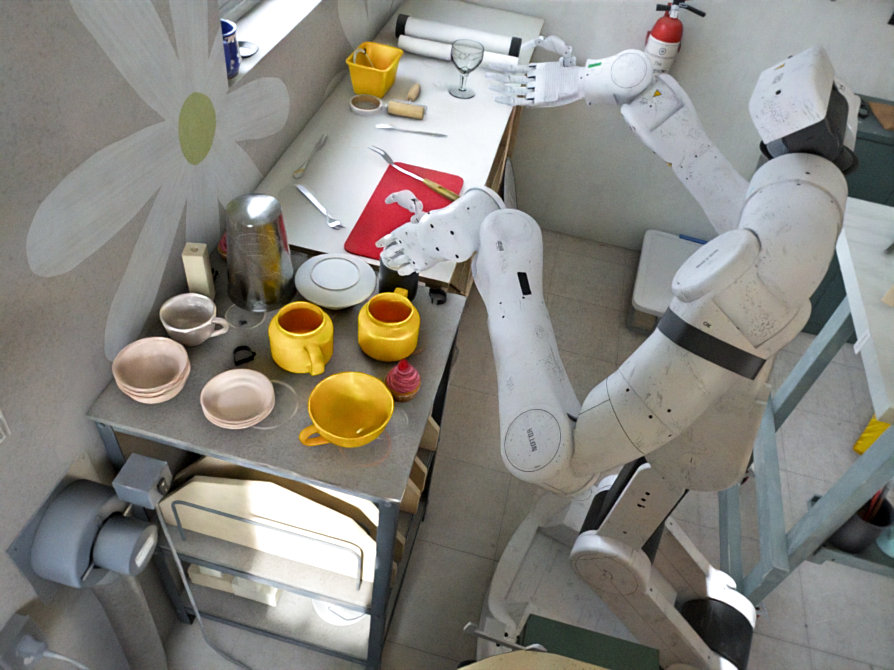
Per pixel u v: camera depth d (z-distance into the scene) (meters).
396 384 1.226
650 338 0.722
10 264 0.911
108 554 1.132
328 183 1.668
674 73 2.561
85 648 1.366
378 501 1.144
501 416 0.798
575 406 0.791
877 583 2.104
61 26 0.895
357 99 1.945
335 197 1.632
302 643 1.710
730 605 1.521
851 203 1.571
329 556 1.456
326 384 1.174
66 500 1.131
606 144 2.818
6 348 0.942
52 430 1.088
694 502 2.235
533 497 2.183
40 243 0.956
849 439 2.492
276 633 1.713
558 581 1.680
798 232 0.657
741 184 1.182
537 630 1.021
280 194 1.617
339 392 1.198
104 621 1.417
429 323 1.396
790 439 2.462
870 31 2.315
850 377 2.714
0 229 0.878
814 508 1.573
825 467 2.391
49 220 0.962
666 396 0.688
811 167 0.726
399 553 1.506
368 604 1.462
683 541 1.477
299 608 1.756
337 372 1.282
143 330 1.286
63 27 0.899
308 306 1.269
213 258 1.460
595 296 2.883
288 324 1.309
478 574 1.987
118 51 1.018
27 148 0.889
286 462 1.138
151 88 1.121
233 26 1.374
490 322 0.875
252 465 1.160
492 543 2.058
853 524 1.541
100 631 1.410
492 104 2.032
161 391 1.133
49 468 1.105
